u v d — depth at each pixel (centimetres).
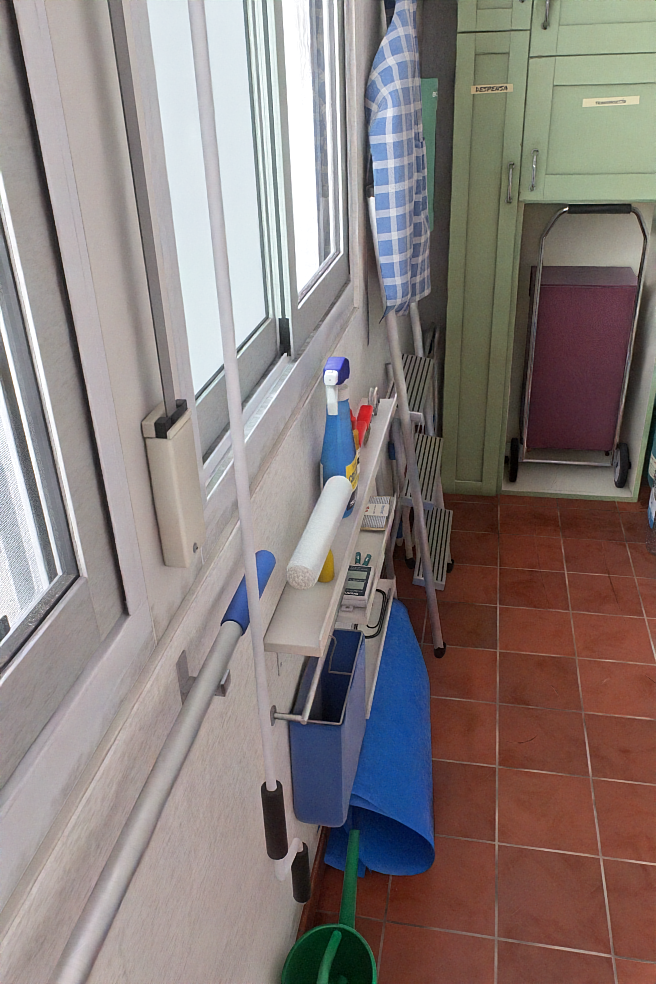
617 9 212.8
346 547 121.6
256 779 104.4
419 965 139.9
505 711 193.0
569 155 231.2
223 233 61.8
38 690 53.2
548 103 225.3
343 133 146.8
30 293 49.4
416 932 145.1
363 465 145.8
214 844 87.9
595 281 261.1
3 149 45.8
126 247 60.3
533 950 141.5
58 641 55.4
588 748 181.9
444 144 276.2
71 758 56.7
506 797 170.7
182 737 66.1
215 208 60.7
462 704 195.5
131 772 64.4
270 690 109.1
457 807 168.9
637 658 208.2
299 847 108.1
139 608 66.6
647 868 154.9
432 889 152.5
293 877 110.6
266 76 101.5
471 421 275.3
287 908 129.2
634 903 148.7
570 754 180.6
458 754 181.6
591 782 173.5
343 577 115.0
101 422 57.9
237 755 94.8
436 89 196.3
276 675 112.0
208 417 91.6
